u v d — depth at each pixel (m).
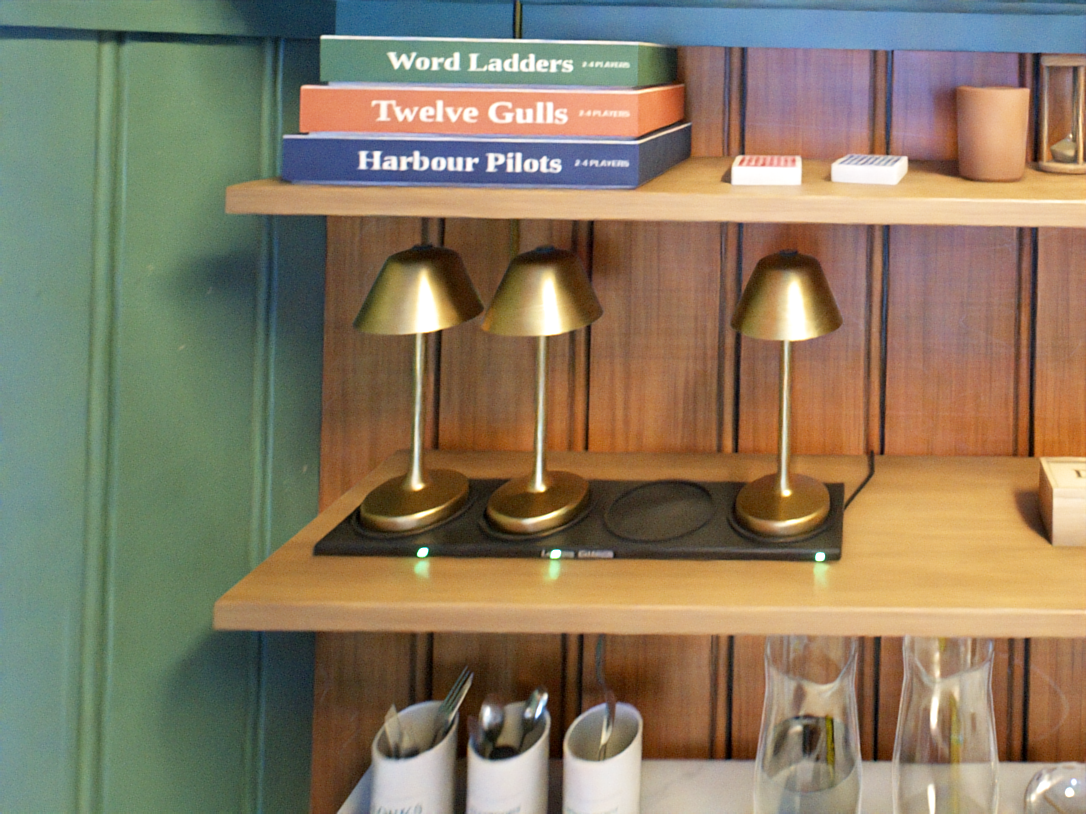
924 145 0.933
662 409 0.926
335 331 0.924
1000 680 0.927
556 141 0.675
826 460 0.909
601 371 0.926
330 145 0.673
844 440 0.928
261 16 0.802
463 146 0.674
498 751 0.782
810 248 0.931
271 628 0.659
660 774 0.877
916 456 0.922
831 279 0.930
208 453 0.763
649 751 0.922
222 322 0.776
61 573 0.624
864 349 0.931
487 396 0.924
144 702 0.700
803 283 0.754
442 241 0.934
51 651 0.617
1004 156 0.756
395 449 0.923
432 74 0.672
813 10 0.919
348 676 0.920
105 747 0.666
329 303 0.924
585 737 0.830
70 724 0.633
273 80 0.838
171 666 0.727
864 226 0.931
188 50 0.732
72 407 0.630
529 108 0.677
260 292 0.828
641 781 0.869
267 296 0.835
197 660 0.755
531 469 0.878
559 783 0.865
